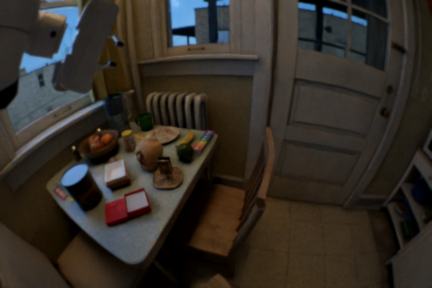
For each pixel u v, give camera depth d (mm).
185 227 692
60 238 555
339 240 869
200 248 601
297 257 848
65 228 607
